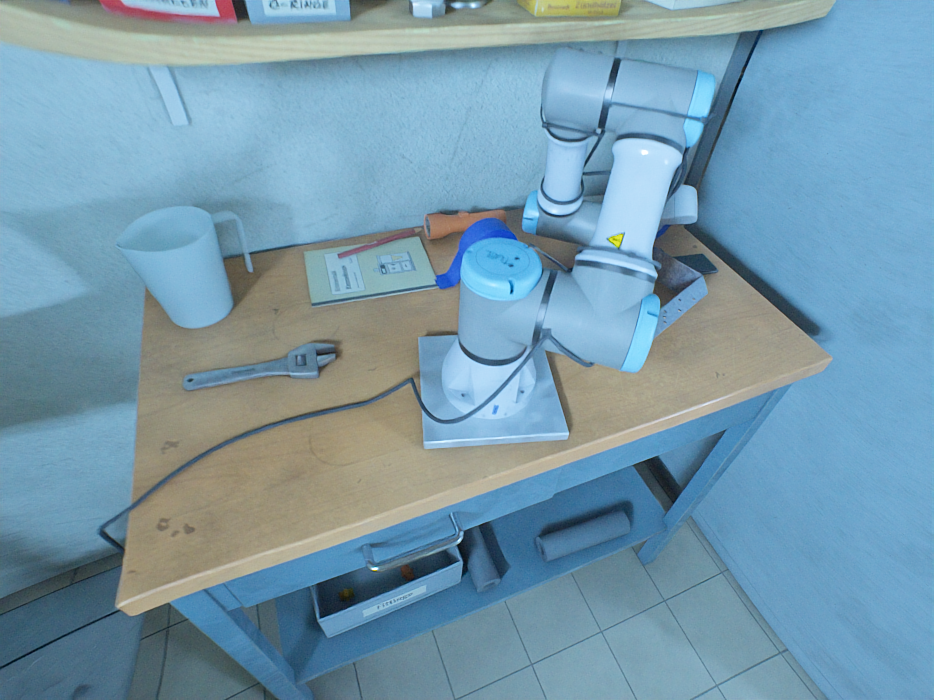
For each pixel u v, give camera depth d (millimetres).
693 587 1359
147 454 602
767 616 1294
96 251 795
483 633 1253
